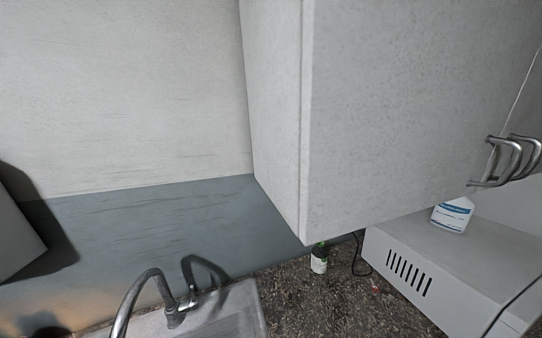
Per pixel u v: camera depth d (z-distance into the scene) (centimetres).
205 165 44.3
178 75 36.1
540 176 54.3
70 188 35.7
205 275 56.0
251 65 33.0
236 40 37.8
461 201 51.4
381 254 58.2
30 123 30.6
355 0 13.4
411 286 49.5
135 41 32.0
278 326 46.0
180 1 32.5
